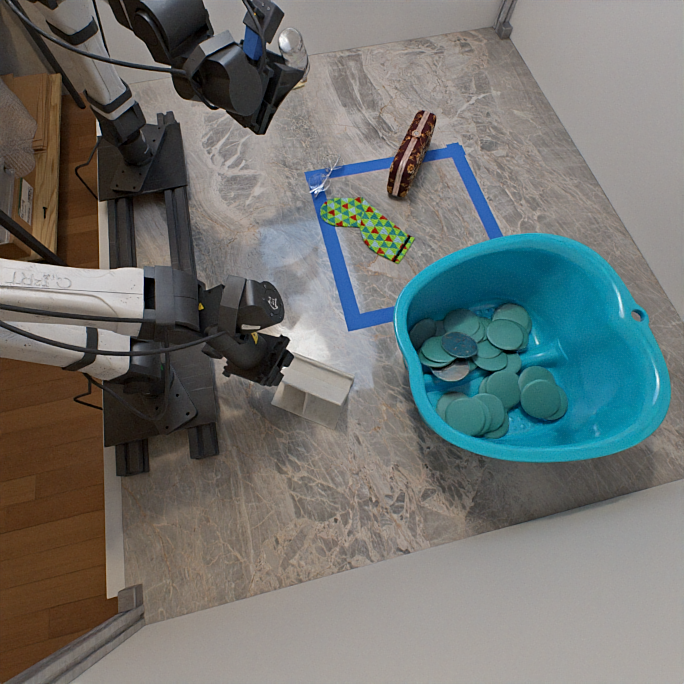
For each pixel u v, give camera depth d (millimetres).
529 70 1064
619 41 797
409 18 1057
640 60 764
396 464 694
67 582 1318
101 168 879
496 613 336
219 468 691
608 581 343
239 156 953
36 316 384
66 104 2133
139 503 670
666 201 773
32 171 1680
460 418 698
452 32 1120
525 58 1069
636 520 505
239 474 687
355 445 705
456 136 976
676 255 777
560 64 956
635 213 845
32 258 1546
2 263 360
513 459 527
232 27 979
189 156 952
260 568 635
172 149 900
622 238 867
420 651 303
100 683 407
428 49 1095
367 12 1019
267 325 485
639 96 781
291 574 632
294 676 314
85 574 1326
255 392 741
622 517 536
